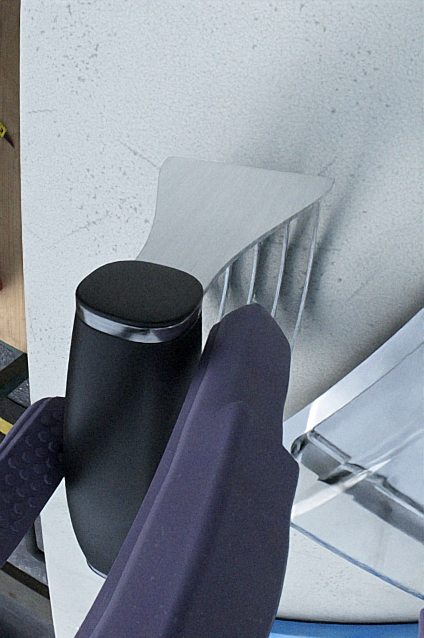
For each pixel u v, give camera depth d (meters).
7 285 1.006
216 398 0.065
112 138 0.226
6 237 0.976
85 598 0.353
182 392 0.080
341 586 0.192
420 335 0.148
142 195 0.223
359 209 0.171
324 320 0.185
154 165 0.217
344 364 0.182
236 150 0.195
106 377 0.080
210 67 0.195
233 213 0.126
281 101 0.181
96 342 0.081
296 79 0.176
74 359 0.085
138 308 0.081
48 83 0.240
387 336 0.169
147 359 0.077
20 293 0.989
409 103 0.154
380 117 0.161
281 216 0.122
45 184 0.254
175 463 0.055
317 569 0.201
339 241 0.177
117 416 0.078
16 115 0.897
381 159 0.163
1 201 0.962
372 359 0.160
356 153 0.168
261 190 0.139
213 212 0.127
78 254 0.251
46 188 0.254
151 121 0.214
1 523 0.080
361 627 0.177
